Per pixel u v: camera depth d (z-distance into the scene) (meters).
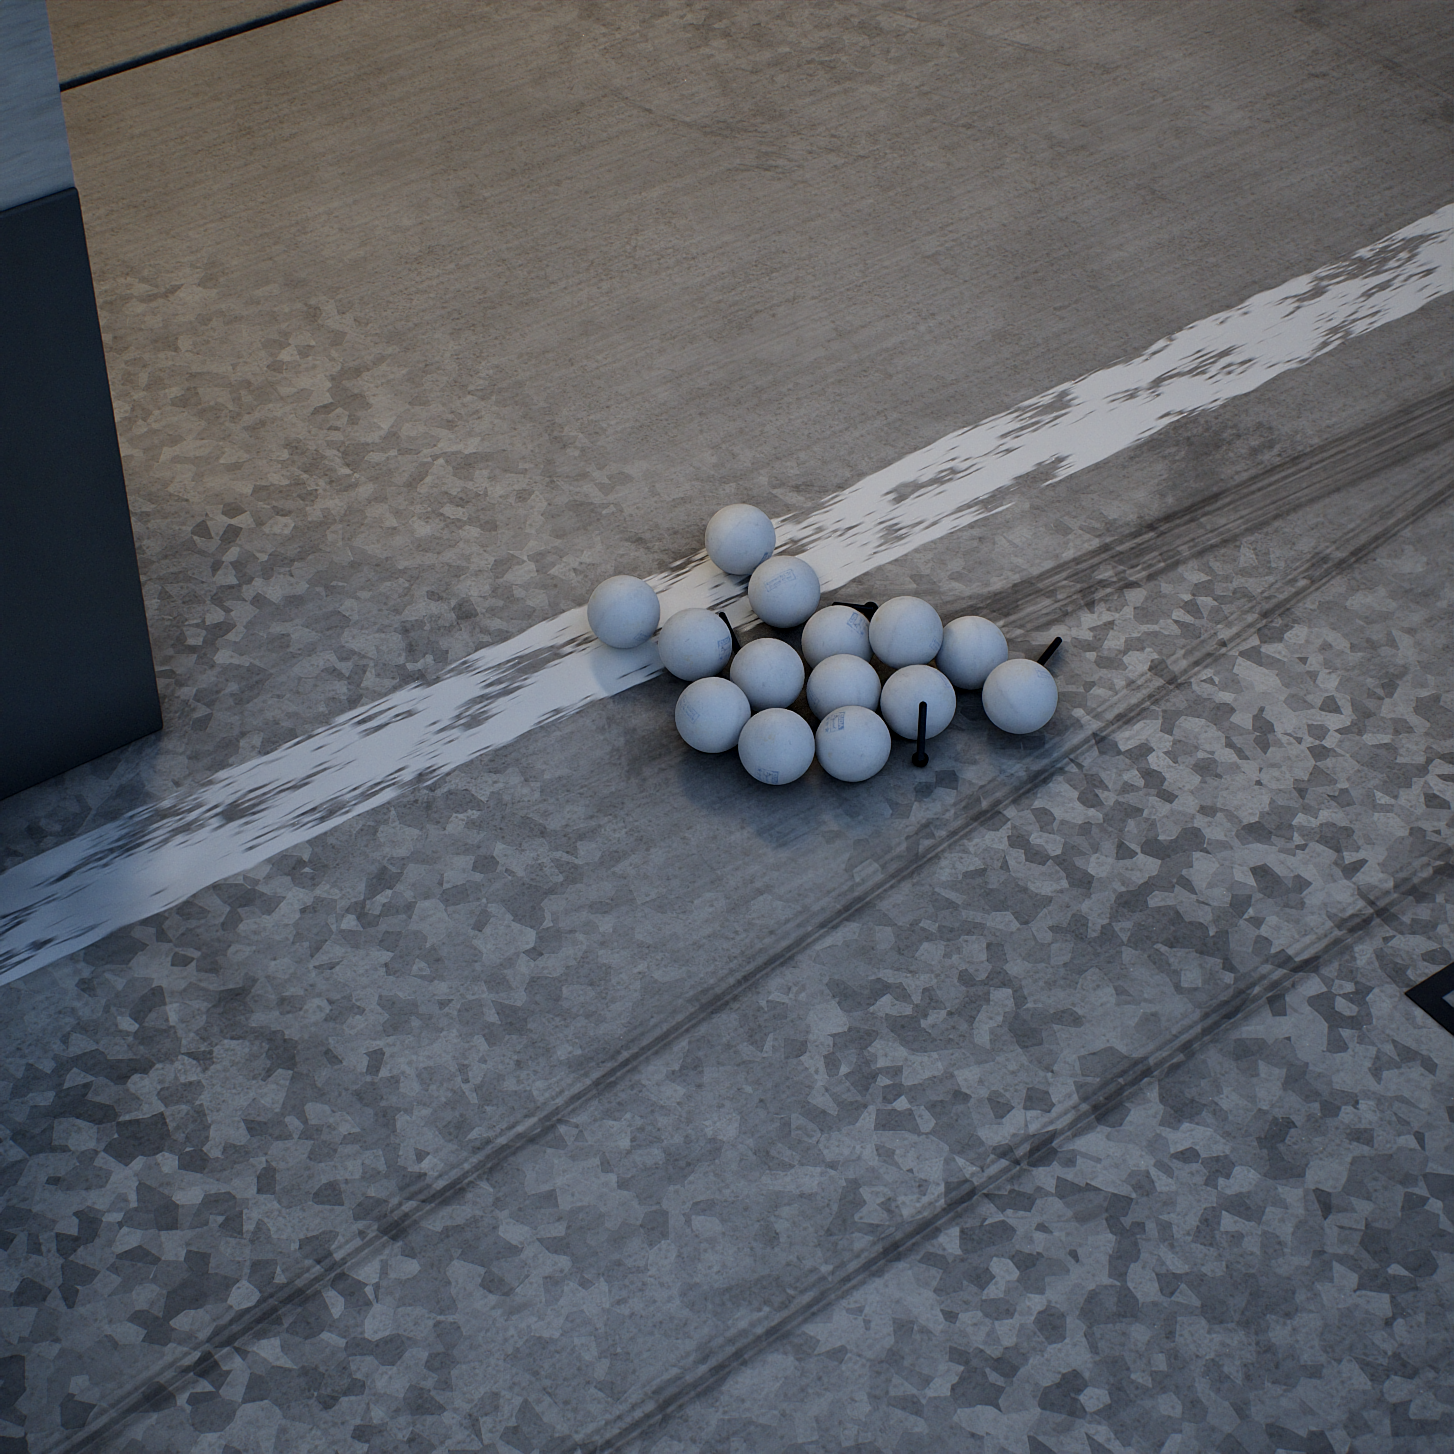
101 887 1.319
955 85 1.855
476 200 1.742
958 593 1.490
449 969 1.291
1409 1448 1.126
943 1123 1.235
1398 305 1.687
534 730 1.406
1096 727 1.419
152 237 1.703
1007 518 1.536
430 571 1.490
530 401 1.598
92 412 1.250
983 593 1.490
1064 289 1.692
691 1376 1.139
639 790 1.377
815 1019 1.276
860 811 1.372
